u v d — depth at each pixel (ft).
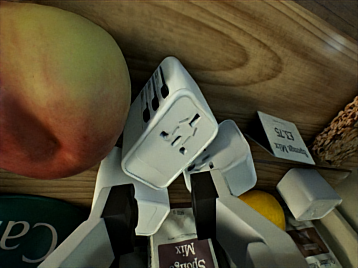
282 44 0.532
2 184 0.561
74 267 0.169
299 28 0.518
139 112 0.438
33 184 0.590
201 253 0.724
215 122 0.404
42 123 0.243
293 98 0.669
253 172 0.582
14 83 0.217
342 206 1.303
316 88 0.670
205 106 0.388
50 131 0.254
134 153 0.401
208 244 0.758
